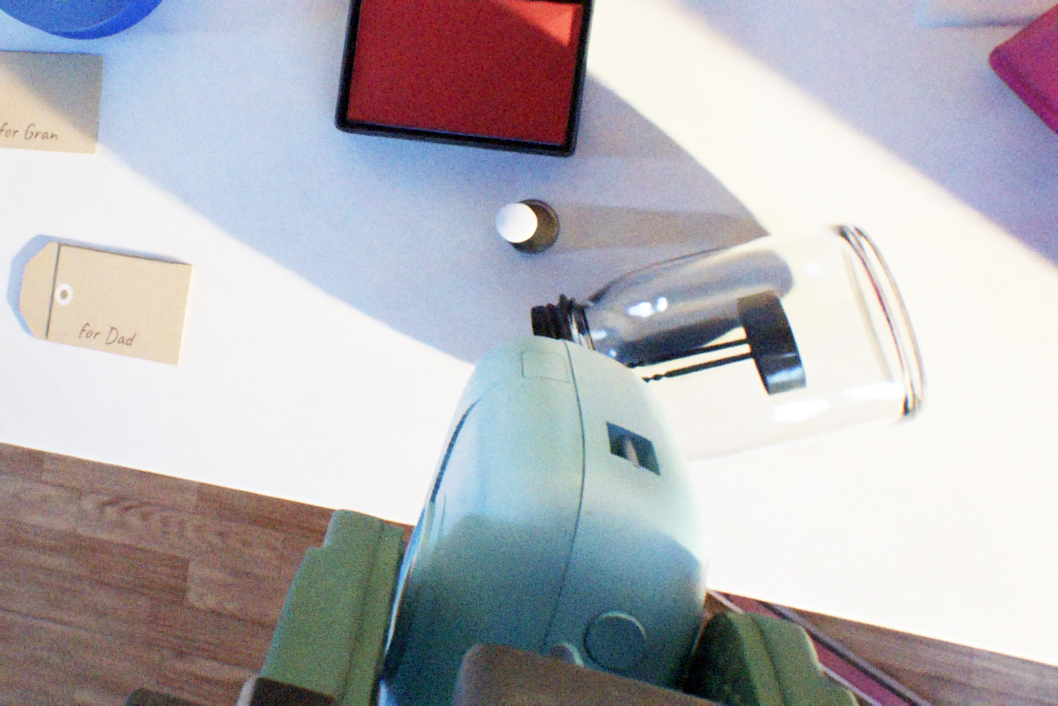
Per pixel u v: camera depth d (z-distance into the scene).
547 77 0.496
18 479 1.384
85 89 0.564
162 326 0.550
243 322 0.543
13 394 0.572
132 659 1.342
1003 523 0.461
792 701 0.139
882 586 0.471
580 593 0.157
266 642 1.301
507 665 0.094
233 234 0.545
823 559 0.477
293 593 0.145
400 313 0.524
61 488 1.370
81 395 0.563
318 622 0.139
